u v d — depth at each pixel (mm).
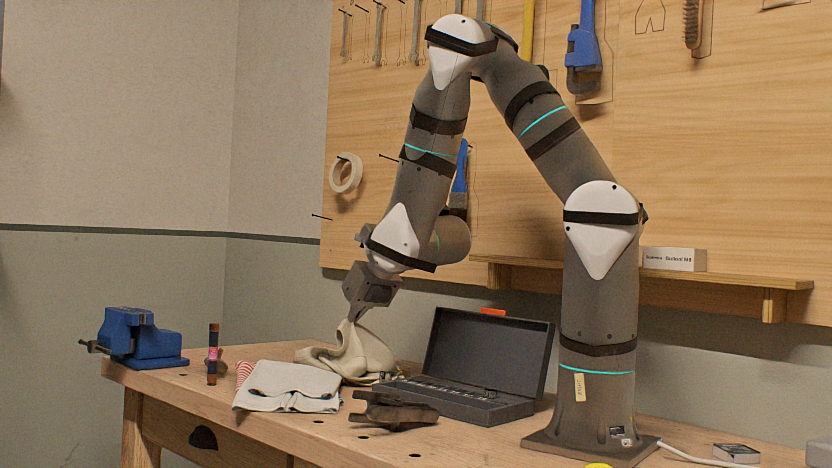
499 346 1601
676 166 1492
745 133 1401
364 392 1328
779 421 1374
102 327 1767
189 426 1676
